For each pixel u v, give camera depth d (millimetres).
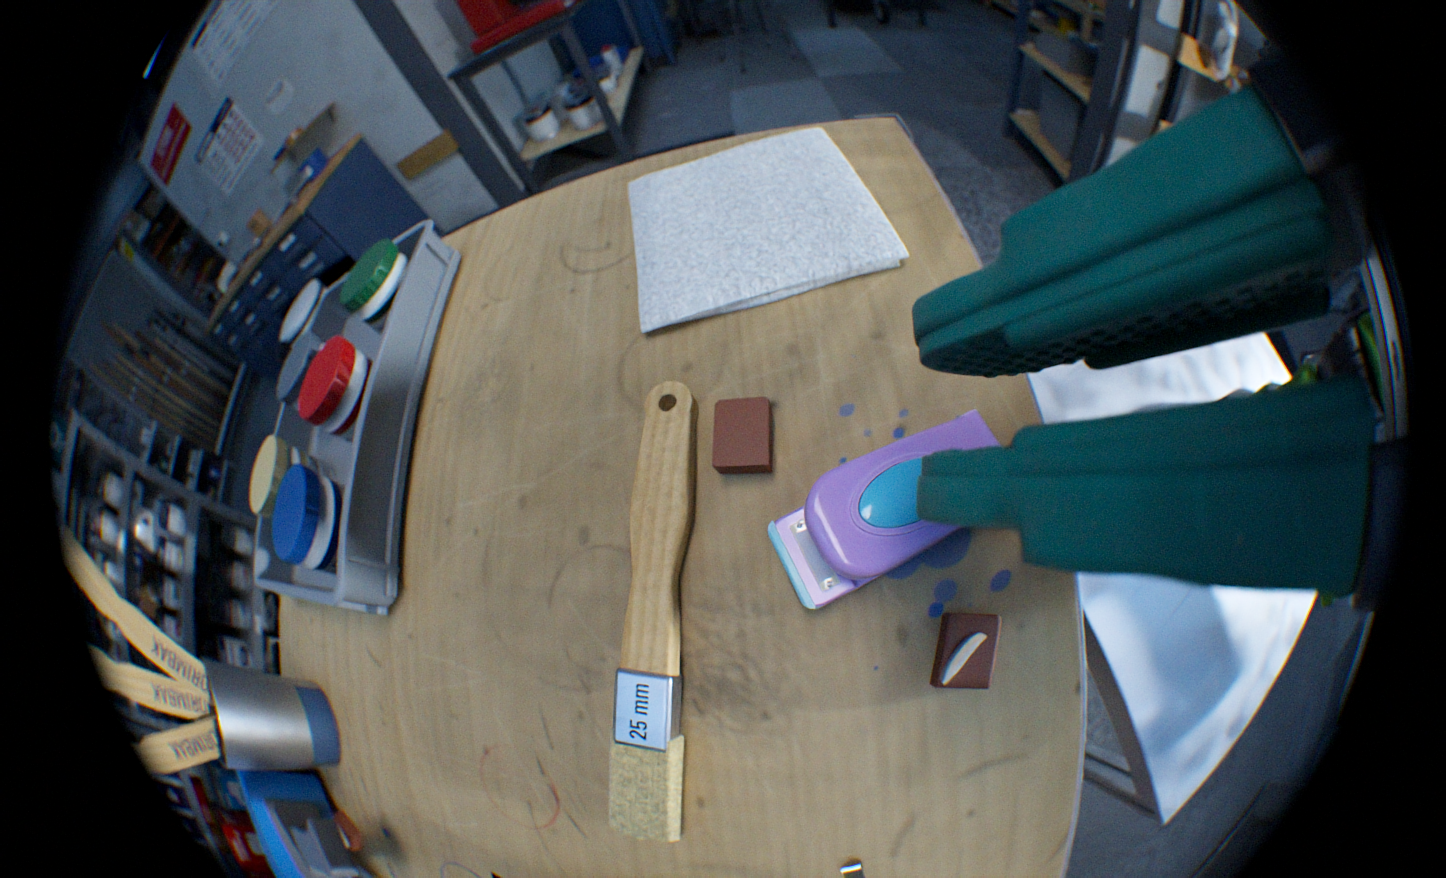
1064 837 90
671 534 180
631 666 160
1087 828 506
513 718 170
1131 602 259
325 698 186
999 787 116
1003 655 141
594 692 170
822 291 228
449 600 203
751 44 2314
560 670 177
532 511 213
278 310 1423
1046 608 144
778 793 138
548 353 253
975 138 1507
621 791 137
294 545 161
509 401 246
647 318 230
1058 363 65
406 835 138
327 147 1189
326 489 195
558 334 257
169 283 1188
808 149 261
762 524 187
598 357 242
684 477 190
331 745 162
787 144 268
